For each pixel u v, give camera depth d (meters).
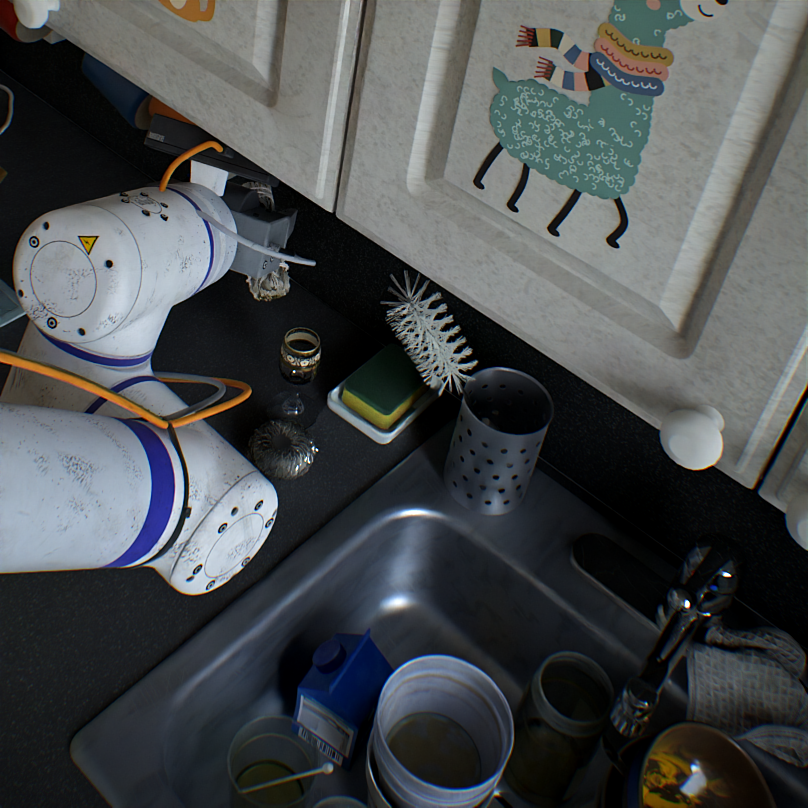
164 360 1.281
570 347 0.706
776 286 0.588
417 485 1.175
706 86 0.573
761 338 0.606
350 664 1.024
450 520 1.148
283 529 1.112
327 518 1.129
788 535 1.037
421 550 1.175
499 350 1.211
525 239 0.706
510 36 0.647
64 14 0.969
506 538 1.133
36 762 0.900
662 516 1.138
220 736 1.043
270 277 1.061
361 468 1.187
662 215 0.621
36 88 1.694
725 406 0.640
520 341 1.184
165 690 0.960
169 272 0.832
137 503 0.694
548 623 1.099
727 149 0.580
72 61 1.594
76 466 0.648
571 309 0.693
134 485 0.692
